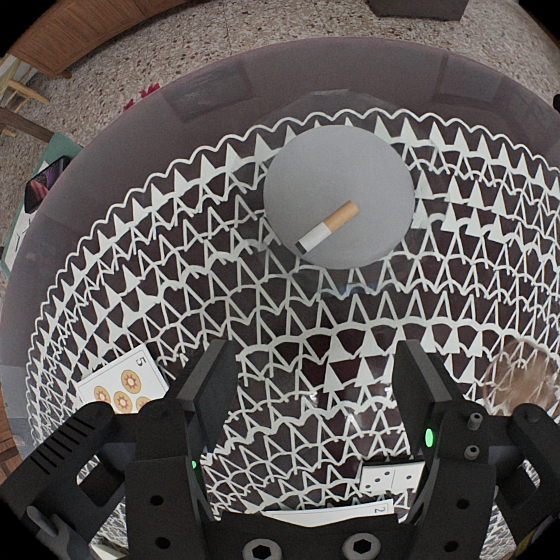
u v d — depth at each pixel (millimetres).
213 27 952
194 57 961
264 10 924
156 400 68
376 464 163
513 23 749
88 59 1044
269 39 923
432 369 79
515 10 716
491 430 55
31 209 503
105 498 51
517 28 750
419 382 75
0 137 1162
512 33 765
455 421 56
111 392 189
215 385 85
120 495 56
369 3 868
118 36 1020
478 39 809
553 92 759
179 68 969
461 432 52
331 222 151
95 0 556
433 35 840
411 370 83
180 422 61
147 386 184
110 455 58
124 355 186
